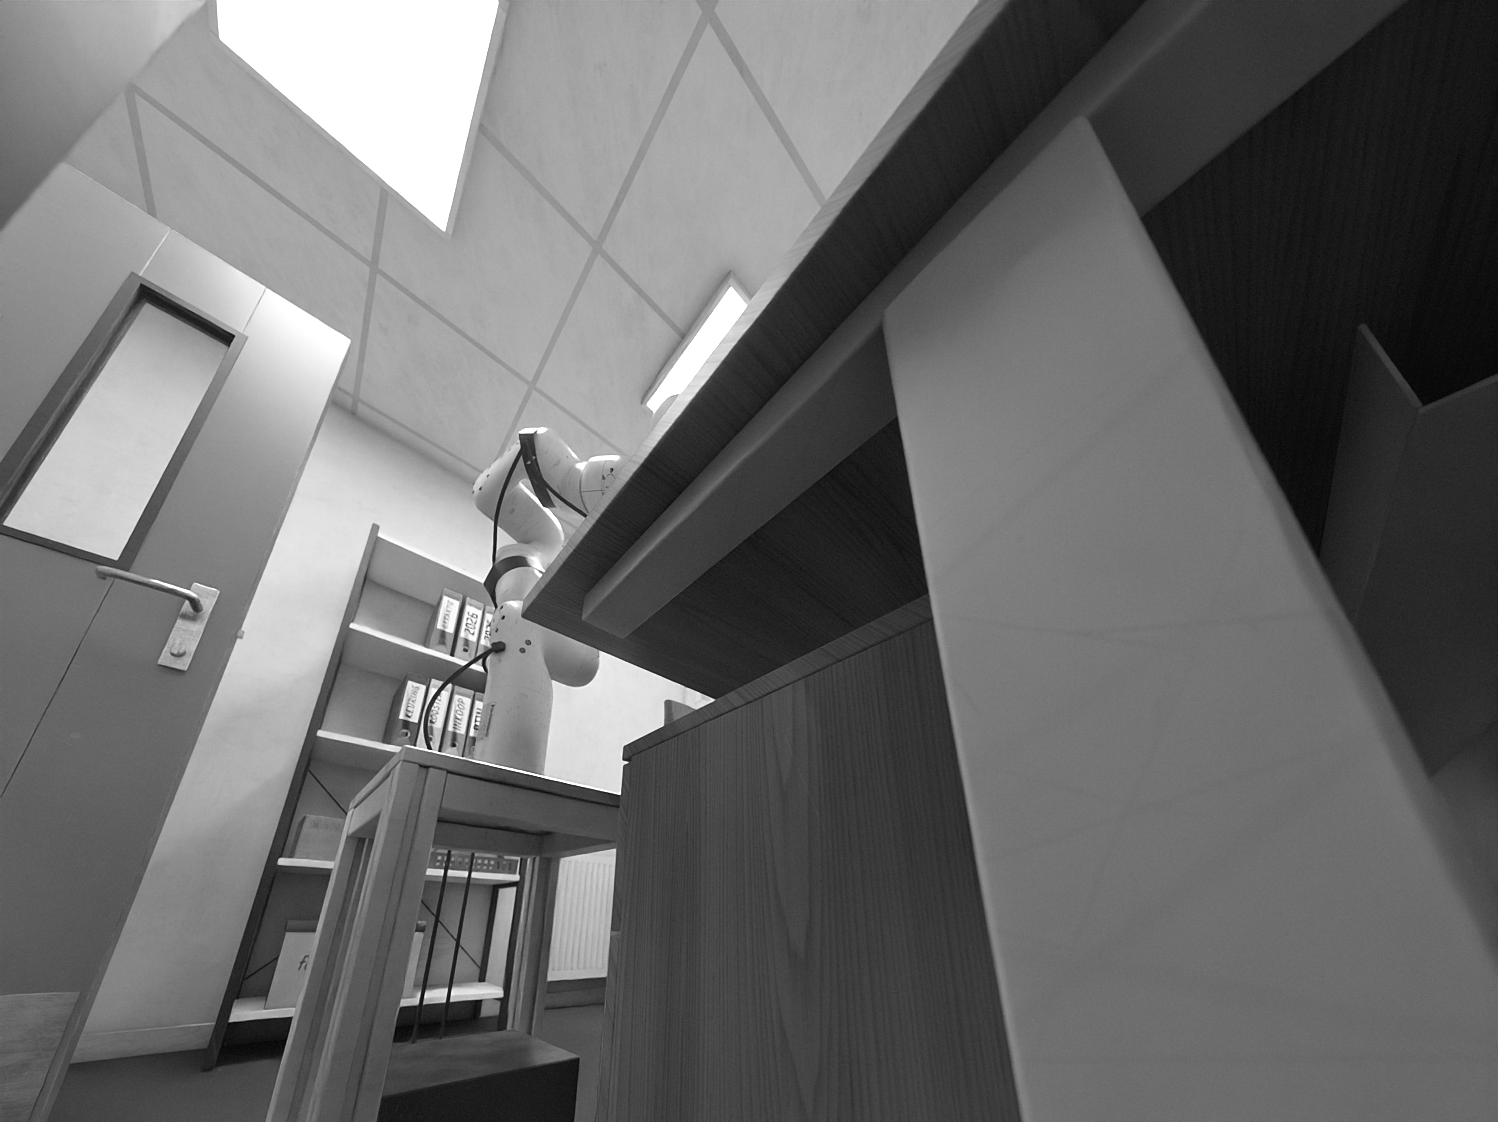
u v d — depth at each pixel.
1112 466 0.133
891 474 0.335
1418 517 0.248
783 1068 0.260
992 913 0.132
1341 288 0.235
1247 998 0.094
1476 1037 0.076
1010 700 0.140
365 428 2.229
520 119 1.384
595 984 2.336
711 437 0.311
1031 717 0.135
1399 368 0.268
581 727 2.634
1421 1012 0.080
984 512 0.159
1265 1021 0.092
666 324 1.855
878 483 0.342
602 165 1.467
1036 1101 0.115
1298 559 0.102
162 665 0.966
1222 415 0.117
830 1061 0.240
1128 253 0.143
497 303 1.799
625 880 0.426
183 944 1.475
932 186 0.204
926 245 0.215
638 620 0.454
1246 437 0.114
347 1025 0.357
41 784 0.834
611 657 2.897
